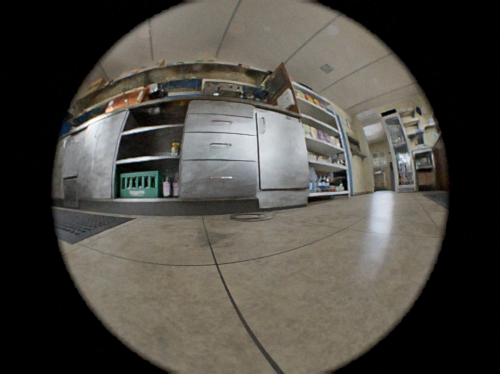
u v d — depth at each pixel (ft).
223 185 2.972
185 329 0.191
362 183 9.295
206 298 0.404
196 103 2.769
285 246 1.036
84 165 1.319
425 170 2.520
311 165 5.504
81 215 0.845
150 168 3.252
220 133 2.983
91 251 0.311
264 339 0.188
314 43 2.806
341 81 5.338
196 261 0.765
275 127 3.508
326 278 0.478
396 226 0.700
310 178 4.917
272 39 3.189
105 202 1.922
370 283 0.279
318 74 5.503
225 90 3.713
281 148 3.530
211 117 2.911
